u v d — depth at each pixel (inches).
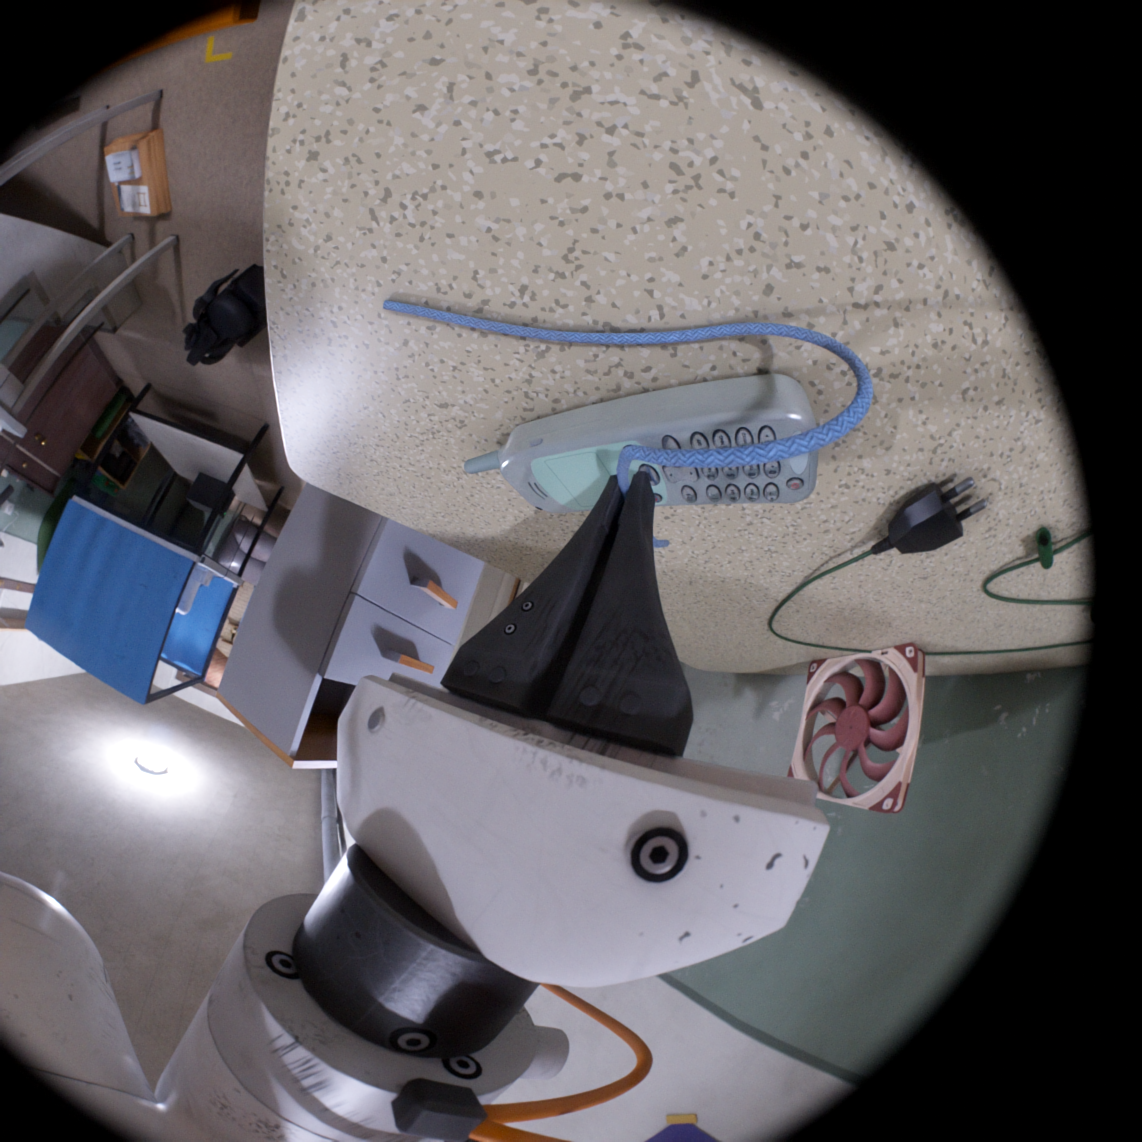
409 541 27.19
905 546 2.79
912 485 2.28
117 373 48.86
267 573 29.37
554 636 3.37
